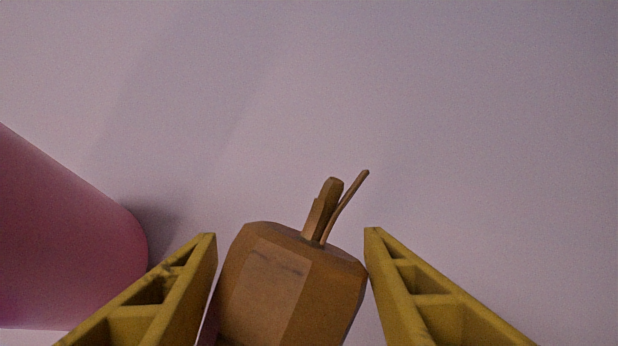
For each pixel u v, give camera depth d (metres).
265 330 0.087
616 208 0.254
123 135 0.280
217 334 0.090
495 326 0.068
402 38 0.300
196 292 0.089
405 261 0.091
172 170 0.271
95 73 0.297
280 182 0.266
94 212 0.190
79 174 0.271
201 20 0.310
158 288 0.088
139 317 0.073
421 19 0.305
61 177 0.172
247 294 0.089
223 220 0.258
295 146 0.274
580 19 0.301
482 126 0.275
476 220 0.254
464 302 0.075
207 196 0.264
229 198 0.263
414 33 0.301
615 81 0.283
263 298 0.088
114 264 0.207
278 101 0.285
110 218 0.206
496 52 0.294
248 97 0.287
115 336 0.074
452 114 0.278
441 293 0.081
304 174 0.267
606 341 0.230
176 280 0.085
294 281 0.087
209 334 0.095
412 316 0.071
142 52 0.302
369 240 0.103
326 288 0.088
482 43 0.296
